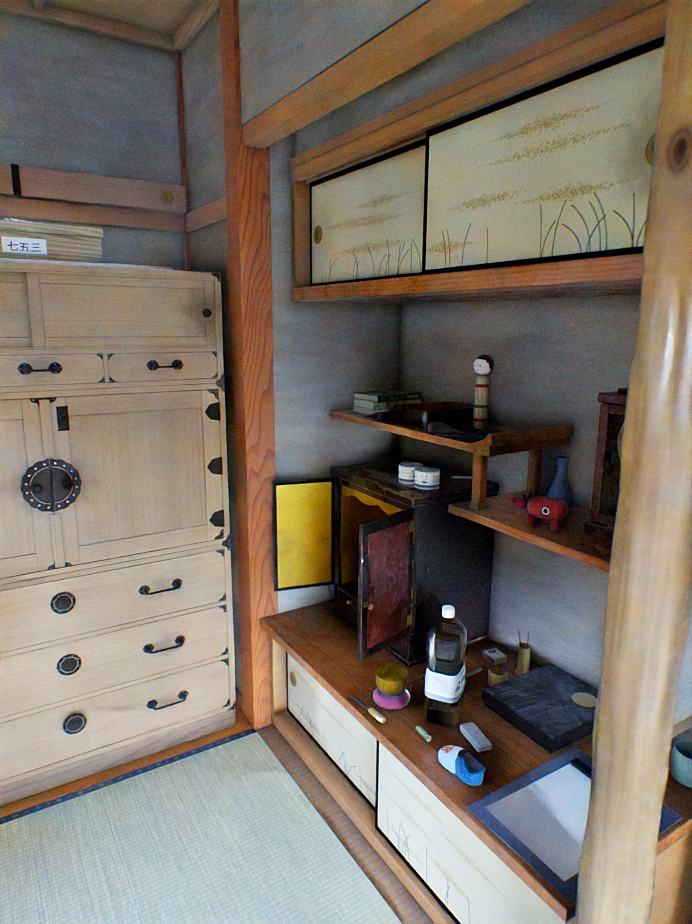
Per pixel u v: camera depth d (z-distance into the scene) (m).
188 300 1.905
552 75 1.111
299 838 1.772
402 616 1.808
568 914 1.106
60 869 1.666
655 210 0.811
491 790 1.381
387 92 1.529
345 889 1.613
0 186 1.966
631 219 1.034
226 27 1.826
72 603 1.879
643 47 0.986
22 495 1.756
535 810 1.320
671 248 0.792
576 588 1.737
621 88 1.025
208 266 2.196
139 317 1.838
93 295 1.761
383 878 1.660
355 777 1.899
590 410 1.637
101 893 1.597
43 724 1.900
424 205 1.465
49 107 2.034
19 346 1.699
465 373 2.022
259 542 2.134
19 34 1.957
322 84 1.458
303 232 1.985
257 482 2.089
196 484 2.024
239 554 2.199
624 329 1.530
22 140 2.012
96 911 1.548
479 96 1.261
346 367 2.192
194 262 2.312
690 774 1.380
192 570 2.067
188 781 1.990
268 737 2.224
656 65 0.972
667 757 0.942
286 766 2.079
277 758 2.117
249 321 1.970
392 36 1.227
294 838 1.772
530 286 1.214
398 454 2.382
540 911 1.236
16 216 2.031
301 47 1.514
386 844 1.703
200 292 1.920
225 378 2.173
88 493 1.850
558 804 1.337
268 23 1.640
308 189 1.967
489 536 1.966
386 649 1.964
